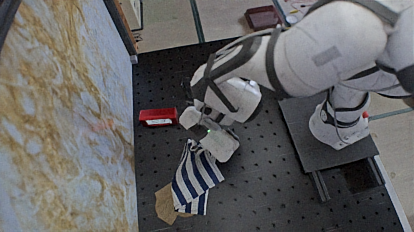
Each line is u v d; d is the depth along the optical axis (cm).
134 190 81.0
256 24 229.6
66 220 40.7
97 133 61.6
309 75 33.1
